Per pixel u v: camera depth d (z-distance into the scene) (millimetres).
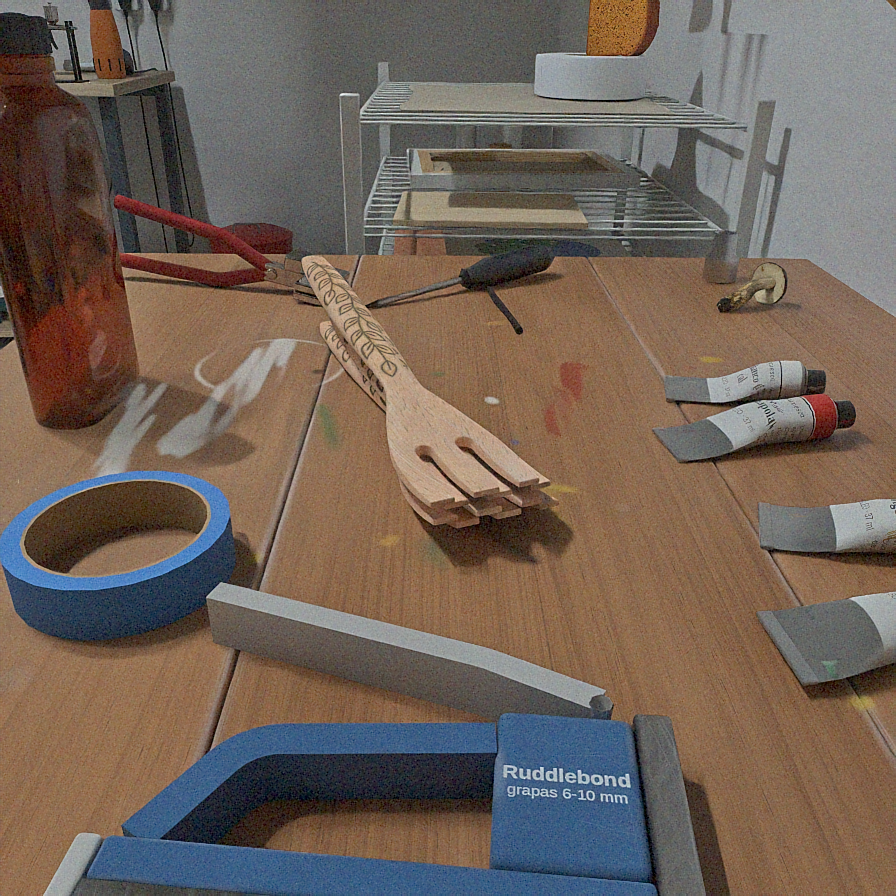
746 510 413
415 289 702
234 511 404
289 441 471
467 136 2472
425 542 383
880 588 356
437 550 377
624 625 332
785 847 244
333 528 392
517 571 364
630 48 1148
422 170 1268
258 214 2824
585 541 385
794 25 888
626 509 411
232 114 2674
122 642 320
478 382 550
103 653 314
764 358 595
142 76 2329
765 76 966
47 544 361
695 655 317
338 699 295
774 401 476
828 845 245
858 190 753
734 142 1065
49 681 301
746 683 304
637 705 294
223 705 298
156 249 2875
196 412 503
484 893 207
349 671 301
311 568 364
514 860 216
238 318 658
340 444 469
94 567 362
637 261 827
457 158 1446
